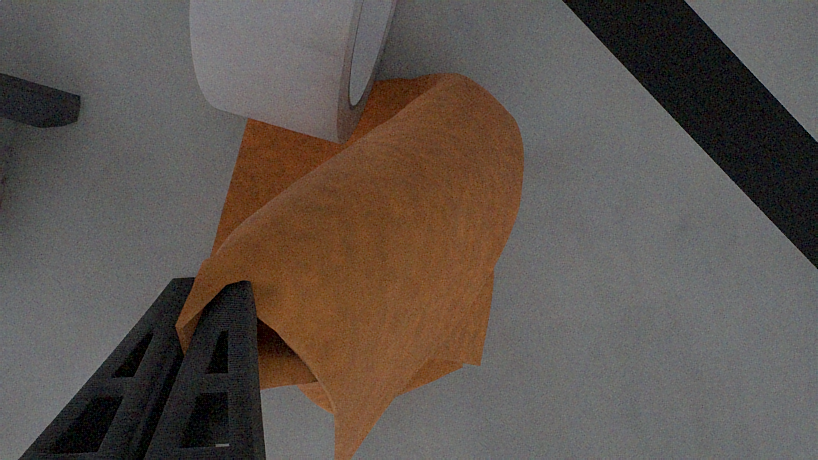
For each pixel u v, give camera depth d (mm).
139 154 296
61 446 70
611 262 293
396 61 286
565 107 286
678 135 285
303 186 125
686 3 278
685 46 280
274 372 100
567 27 282
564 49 283
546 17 282
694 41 280
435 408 305
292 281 99
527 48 283
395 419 307
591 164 288
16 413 314
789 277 291
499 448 306
